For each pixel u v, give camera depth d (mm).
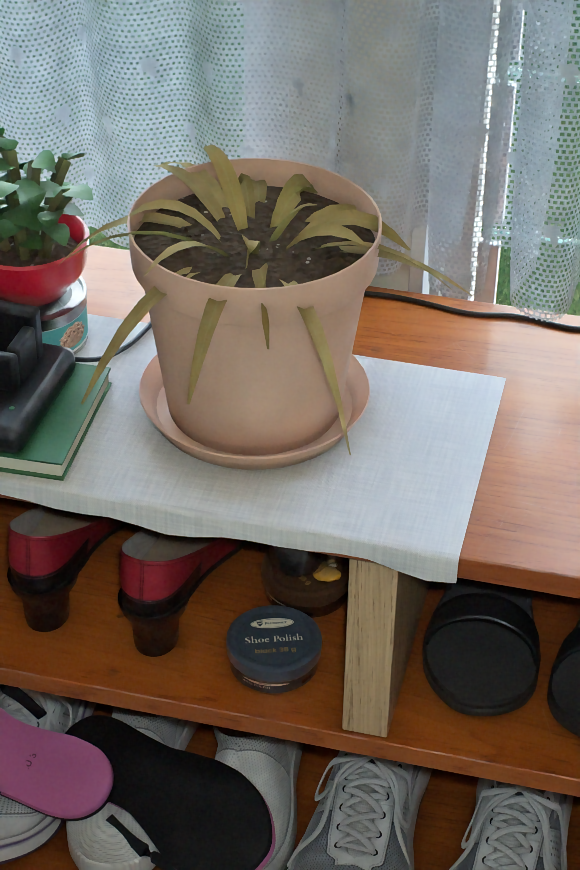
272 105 1287
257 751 1551
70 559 1352
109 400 1295
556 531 1188
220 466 1236
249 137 1422
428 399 1300
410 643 1357
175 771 1503
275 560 1367
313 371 1196
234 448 1233
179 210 1177
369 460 1243
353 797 1507
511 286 1287
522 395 1308
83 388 1281
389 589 1212
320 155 1376
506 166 1320
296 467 1236
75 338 1330
